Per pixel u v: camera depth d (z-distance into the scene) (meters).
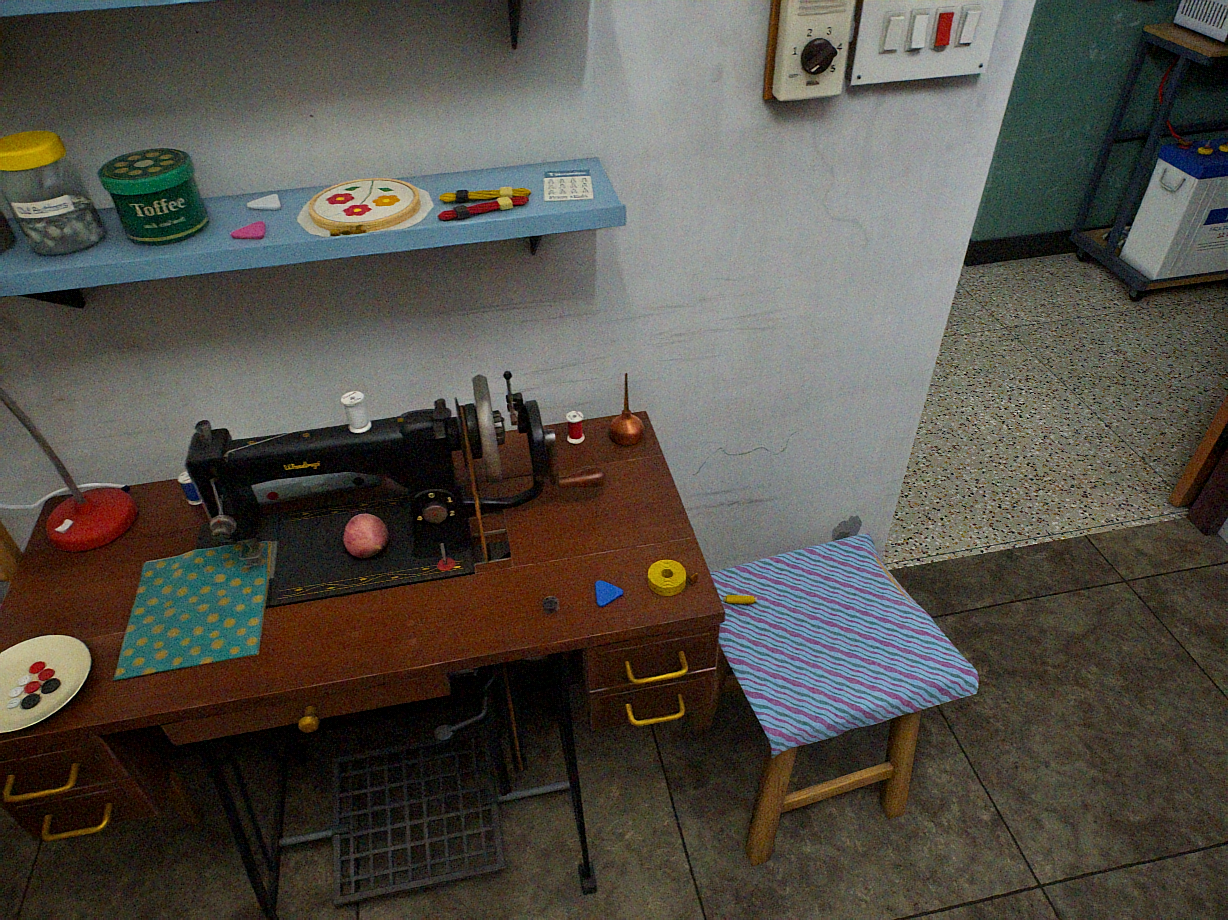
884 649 1.393
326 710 1.052
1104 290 3.111
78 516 1.200
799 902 1.541
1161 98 2.870
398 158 1.099
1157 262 2.921
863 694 1.329
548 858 1.612
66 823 1.094
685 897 1.553
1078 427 2.528
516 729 1.304
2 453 1.259
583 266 1.251
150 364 1.215
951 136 1.234
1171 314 2.979
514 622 1.076
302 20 0.978
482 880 1.585
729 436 1.527
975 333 2.920
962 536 2.209
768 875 1.579
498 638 1.058
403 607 1.099
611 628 1.065
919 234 1.331
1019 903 1.531
